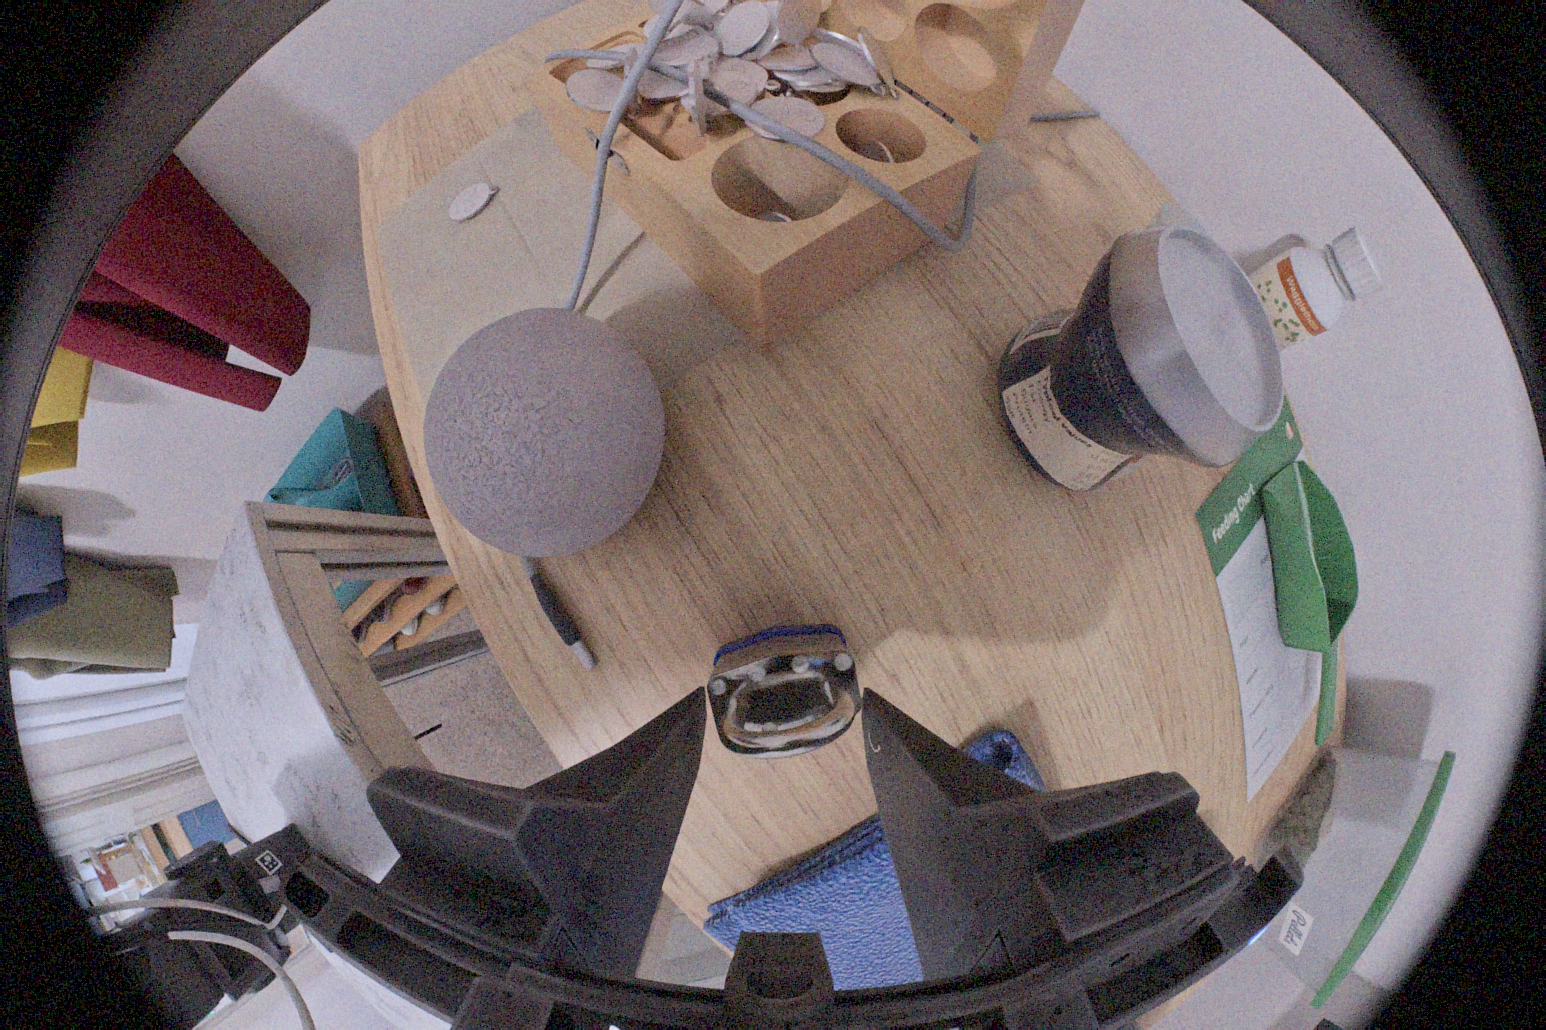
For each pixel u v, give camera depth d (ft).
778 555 0.496
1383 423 0.289
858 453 0.502
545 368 0.294
